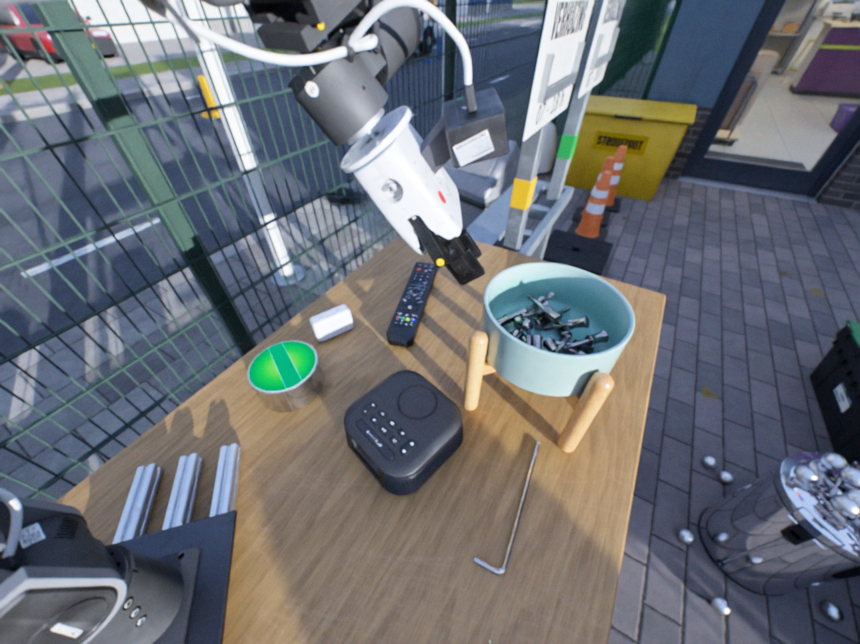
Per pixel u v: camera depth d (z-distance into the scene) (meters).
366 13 0.244
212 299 1.273
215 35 0.190
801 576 0.886
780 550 0.888
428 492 0.415
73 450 1.392
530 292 0.492
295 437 0.470
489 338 0.402
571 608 0.335
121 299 1.009
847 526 0.770
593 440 0.460
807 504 0.825
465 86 0.253
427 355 0.574
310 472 0.435
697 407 1.489
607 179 2.247
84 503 0.413
